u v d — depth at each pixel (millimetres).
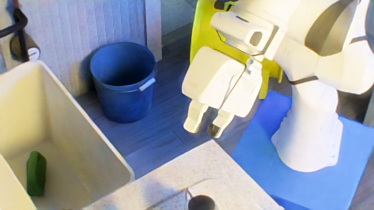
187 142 2694
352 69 1341
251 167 1618
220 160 1446
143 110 2752
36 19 2461
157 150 2663
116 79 2881
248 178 1409
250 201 1358
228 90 925
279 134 1630
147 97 2715
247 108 1023
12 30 1684
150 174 1417
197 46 2698
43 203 1807
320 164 1604
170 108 2833
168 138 2709
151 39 2927
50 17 2500
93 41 2732
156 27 2898
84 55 2750
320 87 1471
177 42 3148
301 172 1605
